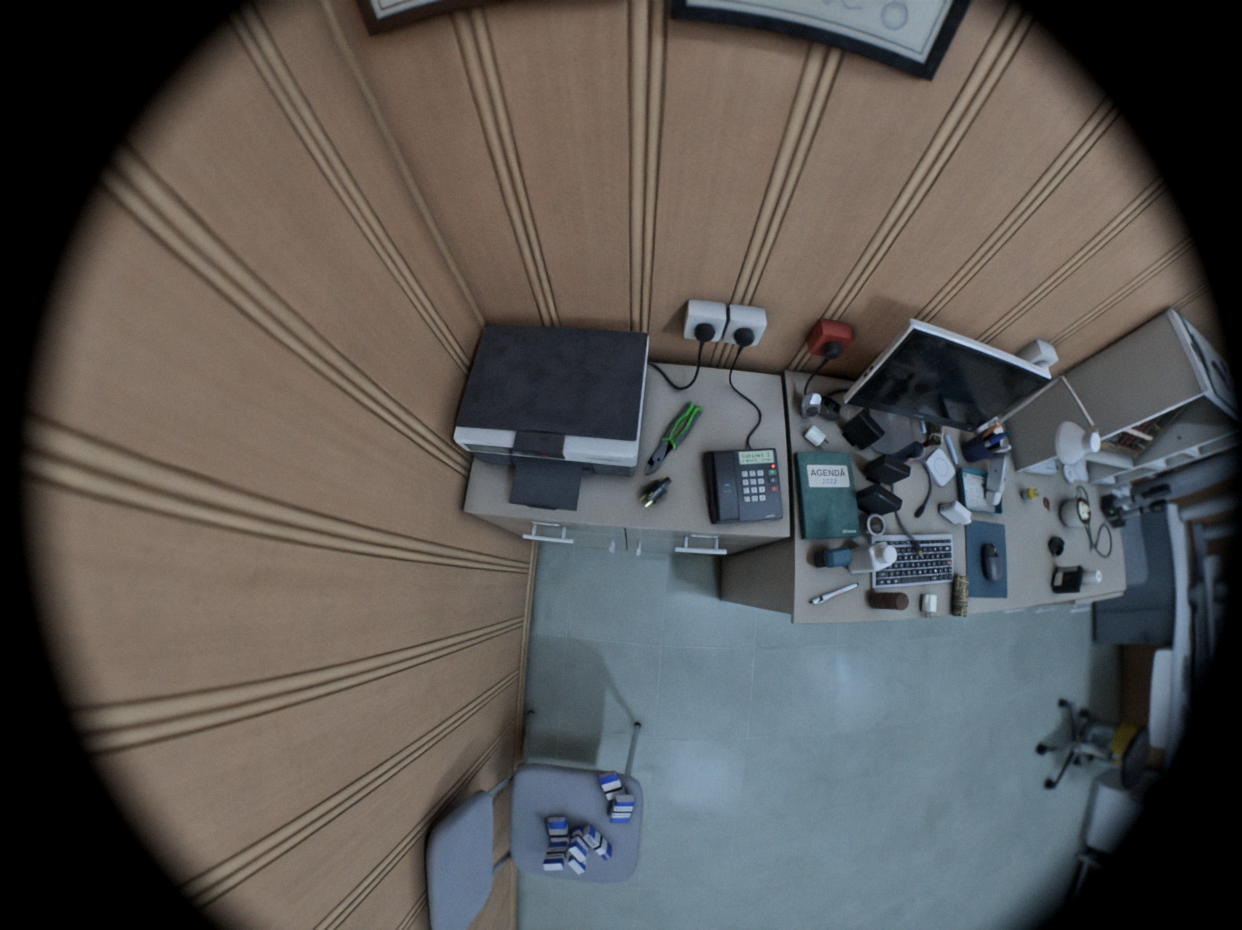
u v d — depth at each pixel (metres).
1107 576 0.732
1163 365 0.352
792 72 0.286
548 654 1.416
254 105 0.170
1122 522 0.736
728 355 0.922
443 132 0.383
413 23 0.226
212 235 0.191
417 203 0.493
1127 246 0.281
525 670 1.384
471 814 0.655
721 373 0.923
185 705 0.181
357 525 0.481
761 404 0.899
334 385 0.409
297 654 0.344
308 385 0.362
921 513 0.804
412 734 0.589
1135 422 0.441
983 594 0.746
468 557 0.891
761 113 0.348
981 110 0.241
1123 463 0.646
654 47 0.282
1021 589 0.745
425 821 0.575
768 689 1.366
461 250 0.619
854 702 1.331
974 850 1.013
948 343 0.549
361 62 0.255
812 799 1.208
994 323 0.600
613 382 0.726
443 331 0.677
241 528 0.278
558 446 0.691
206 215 0.176
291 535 0.350
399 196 0.447
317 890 0.253
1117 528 0.780
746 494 0.808
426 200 0.499
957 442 0.873
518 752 1.274
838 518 0.794
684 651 1.420
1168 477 0.728
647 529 0.836
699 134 0.393
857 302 0.659
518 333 0.764
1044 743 1.154
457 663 0.817
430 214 0.528
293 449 0.349
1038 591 0.740
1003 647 1.350
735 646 1.422
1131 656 1.173
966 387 0.640
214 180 0.169
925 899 0.954
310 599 0.377
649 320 0.817
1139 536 0.989
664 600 1.479
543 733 1.320
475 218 0.547
